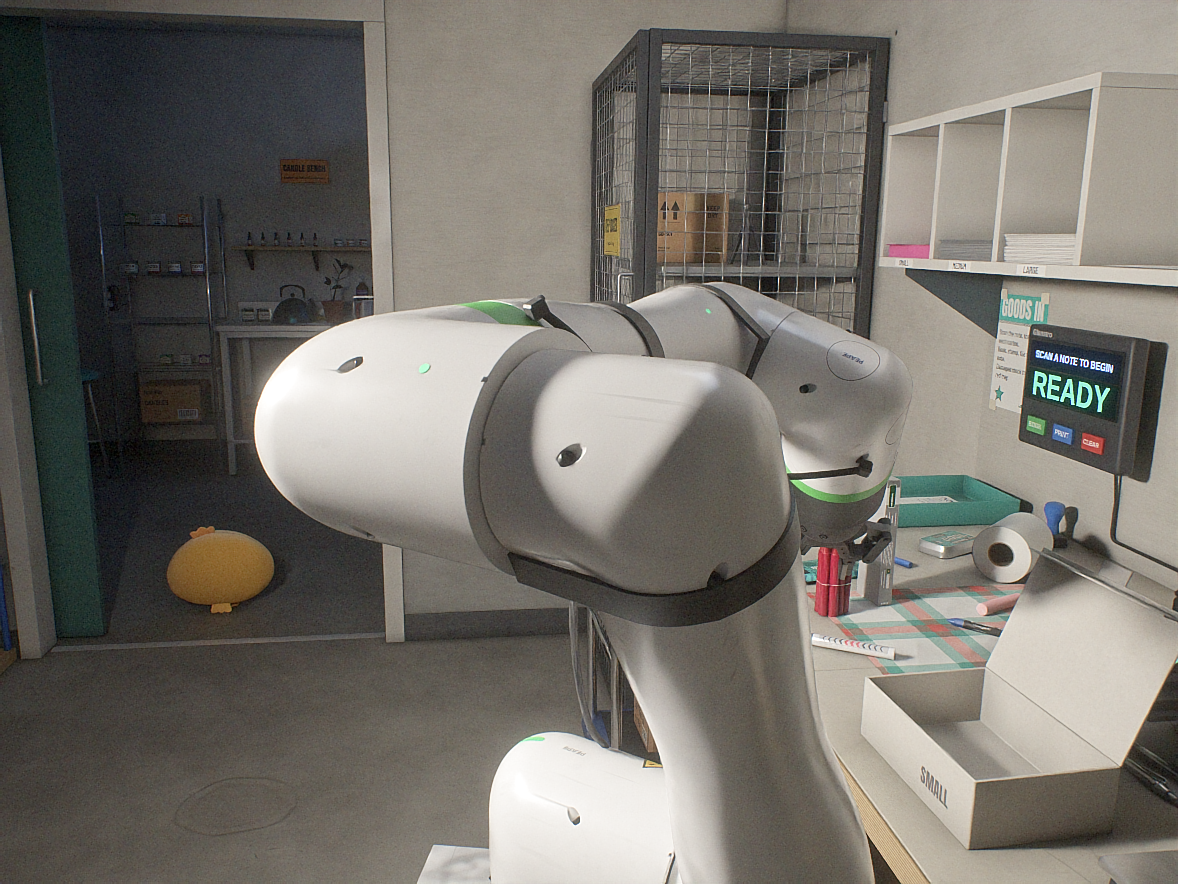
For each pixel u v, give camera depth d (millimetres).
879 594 1346
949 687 1009
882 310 2444
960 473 2076
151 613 3612
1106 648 879
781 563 420
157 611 3632
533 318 577
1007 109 1413
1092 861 799
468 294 3172
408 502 446
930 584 1442
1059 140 1424
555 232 3168
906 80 2292
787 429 823
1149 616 849
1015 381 1824
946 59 2103
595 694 2502
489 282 3173
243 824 2325
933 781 862
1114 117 1221
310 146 5938
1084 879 777
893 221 1827
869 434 784
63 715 2841
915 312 2267
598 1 3035
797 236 3048
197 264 5600
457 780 2523
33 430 3213
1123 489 1532
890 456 833
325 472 473
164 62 5730
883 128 2420
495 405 430
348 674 3127
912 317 2283
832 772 543
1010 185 1429
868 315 2496
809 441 814
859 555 1026
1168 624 828
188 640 3375
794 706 478
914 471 2287
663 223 2785
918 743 887
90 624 3376
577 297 3222
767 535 409
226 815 2361
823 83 2809
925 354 2222
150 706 2901
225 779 2517
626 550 400
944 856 804
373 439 450
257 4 2894
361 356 473
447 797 2446
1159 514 1454
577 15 3036
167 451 6200
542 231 3161
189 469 5831
